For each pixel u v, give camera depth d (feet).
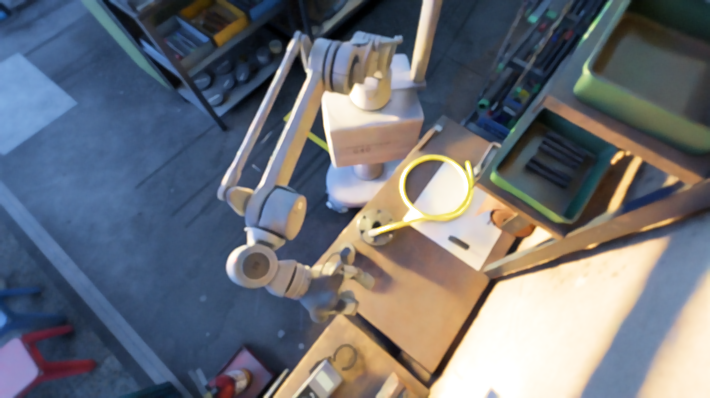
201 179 6.333
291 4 7.530
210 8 6.093
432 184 3.215
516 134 1.943
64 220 5.974
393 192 3.181
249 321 5.267
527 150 1.892
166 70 6.614
